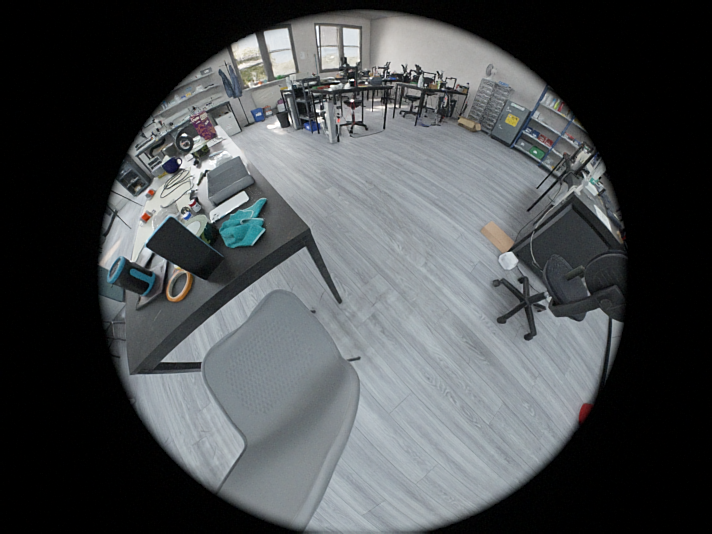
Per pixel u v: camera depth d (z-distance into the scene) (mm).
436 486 533
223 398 385
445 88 2188
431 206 1464
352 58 3160
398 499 509
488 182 1754
